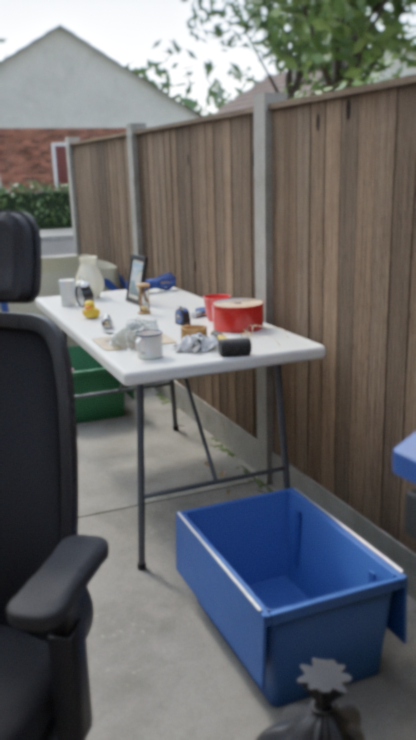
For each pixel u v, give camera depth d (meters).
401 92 2.039
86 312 2.954
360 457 2.472
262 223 2.848
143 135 4.133
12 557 1.438
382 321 2.252
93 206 5.398
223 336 2.464
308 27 8.196
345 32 7.729
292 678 1.830
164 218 3.988
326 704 1.308
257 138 2.796
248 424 3.299
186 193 3.639
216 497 3.022
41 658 1.283
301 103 2.502
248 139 2.931
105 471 3.318
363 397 2.407
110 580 2.436
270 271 2.886
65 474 1.333
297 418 2.855
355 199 2.304
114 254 5.042
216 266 3.405
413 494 0.828
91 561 1.195
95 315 2.958
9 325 1.376
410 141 2.027
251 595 1.797
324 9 7.900
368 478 2.443
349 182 2.324
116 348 2.444
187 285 3.794
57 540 1.379
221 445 3.584
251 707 1.850
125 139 4.459
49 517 1.386
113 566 2.521
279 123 2.689
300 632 1.792
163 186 3.935
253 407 3.221
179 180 3.706
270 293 2.909
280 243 2.799
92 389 3.930
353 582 2.048
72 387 1.333
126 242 4.727
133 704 1.873
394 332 2.205
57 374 1.327
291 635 1.783
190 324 2.776
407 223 2.083
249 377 3.221
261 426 3.100
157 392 4.469
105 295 3.519
